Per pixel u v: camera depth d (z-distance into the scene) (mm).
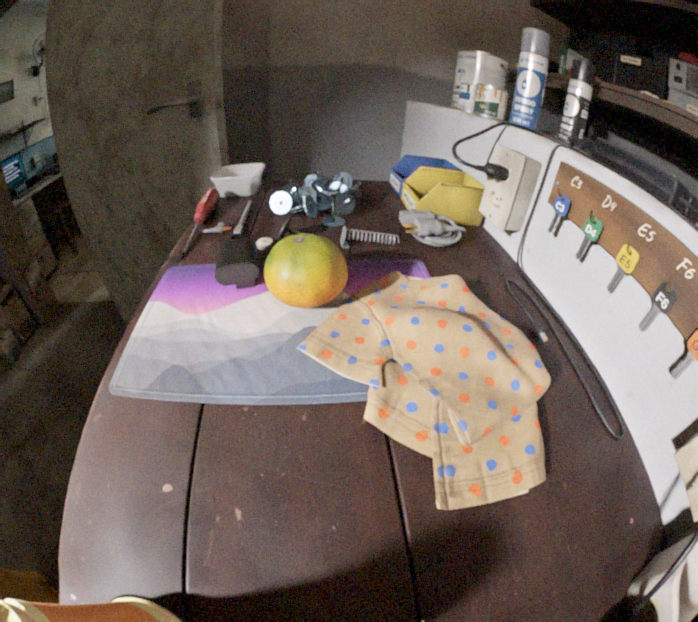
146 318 258
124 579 81
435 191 419
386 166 942
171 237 795
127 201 731
